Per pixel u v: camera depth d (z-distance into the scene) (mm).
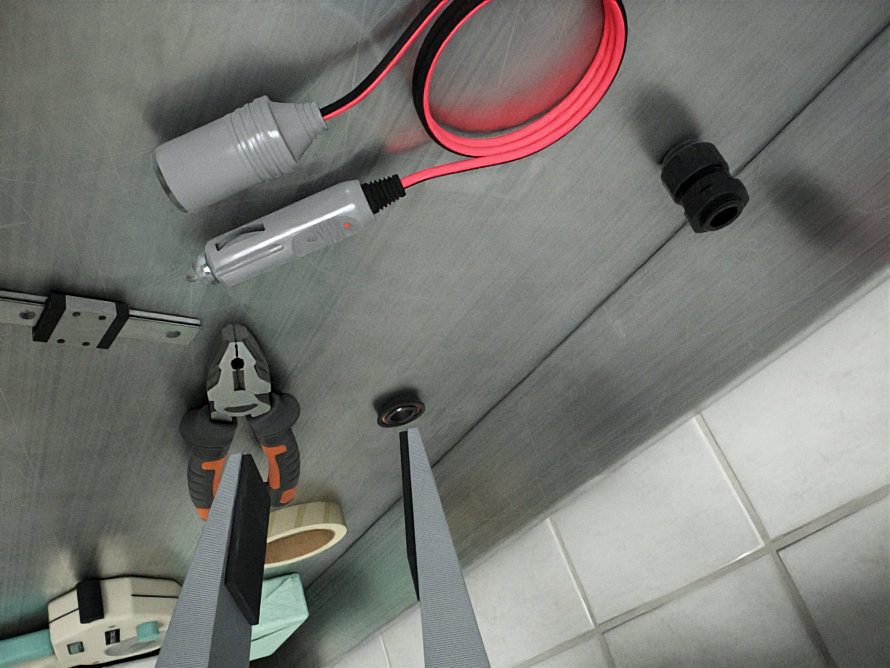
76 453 379
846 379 342
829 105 326
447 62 242
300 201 267
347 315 355
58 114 207
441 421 523
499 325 423
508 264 367
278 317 336
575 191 332
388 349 400
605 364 441
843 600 341
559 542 509
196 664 119
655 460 437
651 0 249
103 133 219
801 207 339
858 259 316
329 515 580
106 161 228
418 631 661
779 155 348
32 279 260
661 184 353
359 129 254
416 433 156
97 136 219
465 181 299
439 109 259
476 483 551
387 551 665
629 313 426
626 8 249
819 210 331
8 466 366
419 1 218
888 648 323
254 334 342
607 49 254
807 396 359
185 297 300
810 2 276
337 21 214
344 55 226
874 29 304
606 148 313
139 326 298
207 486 414
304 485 536
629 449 426
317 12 210
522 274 381
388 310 365
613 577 465
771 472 375
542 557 521
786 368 368
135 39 196
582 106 269
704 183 311
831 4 281
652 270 412
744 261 364
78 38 190
